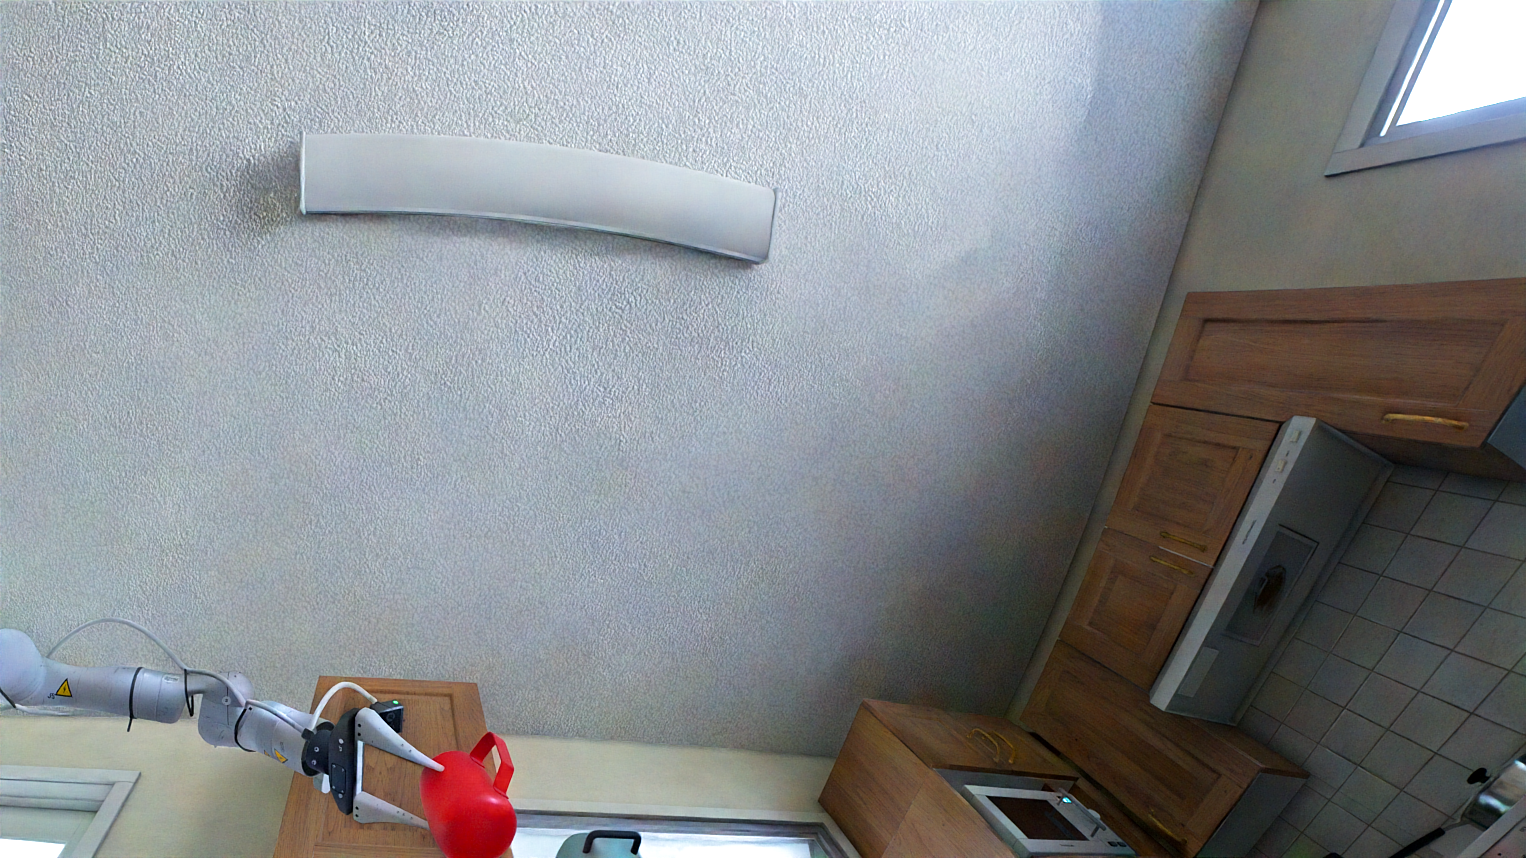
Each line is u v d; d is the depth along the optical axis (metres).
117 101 1.097
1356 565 0.635
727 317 1.329
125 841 1.635
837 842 1.642
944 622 1.724
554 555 1.771
